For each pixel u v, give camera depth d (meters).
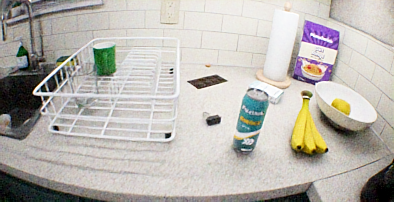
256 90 0.387
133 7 0.706
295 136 0.431
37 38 0.691
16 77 0.646
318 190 0.327
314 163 0.395
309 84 0.791
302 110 0.489
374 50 0.506
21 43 0.636
